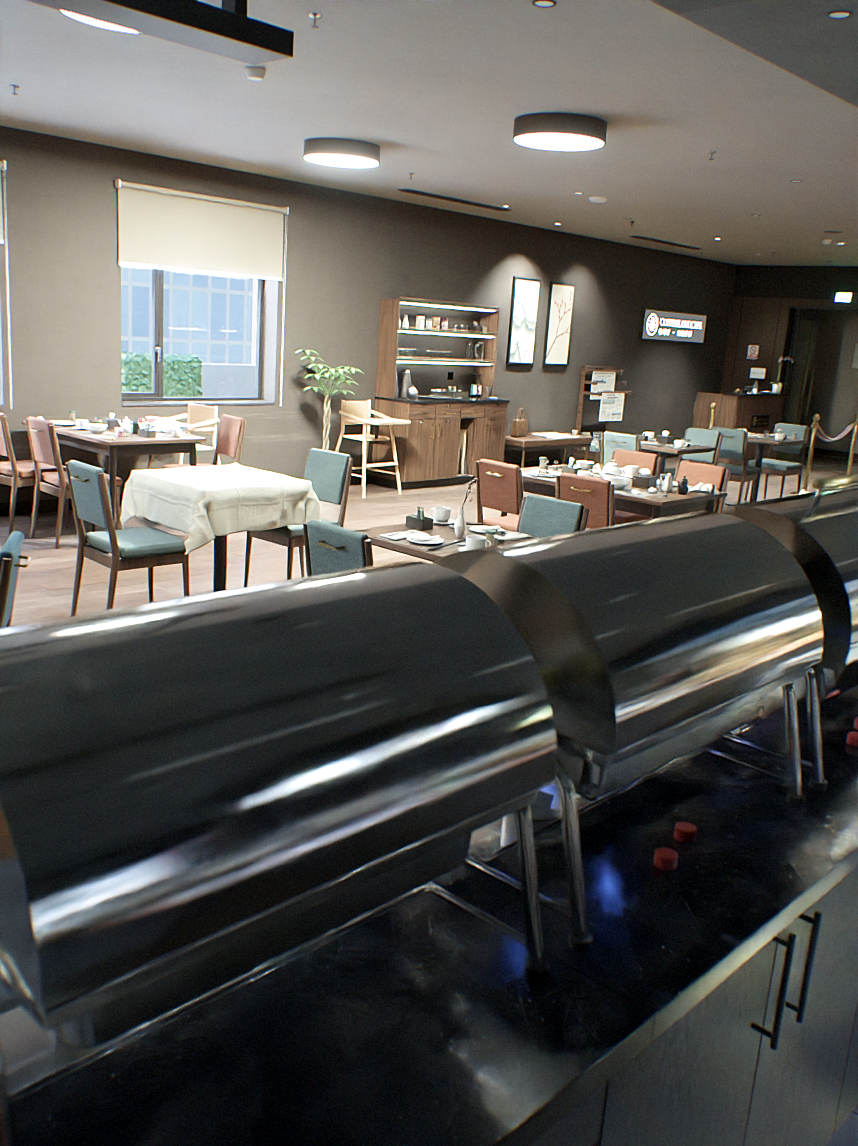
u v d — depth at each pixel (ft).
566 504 16.401
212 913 2.723
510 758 3.617
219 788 2.779
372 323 33.834
